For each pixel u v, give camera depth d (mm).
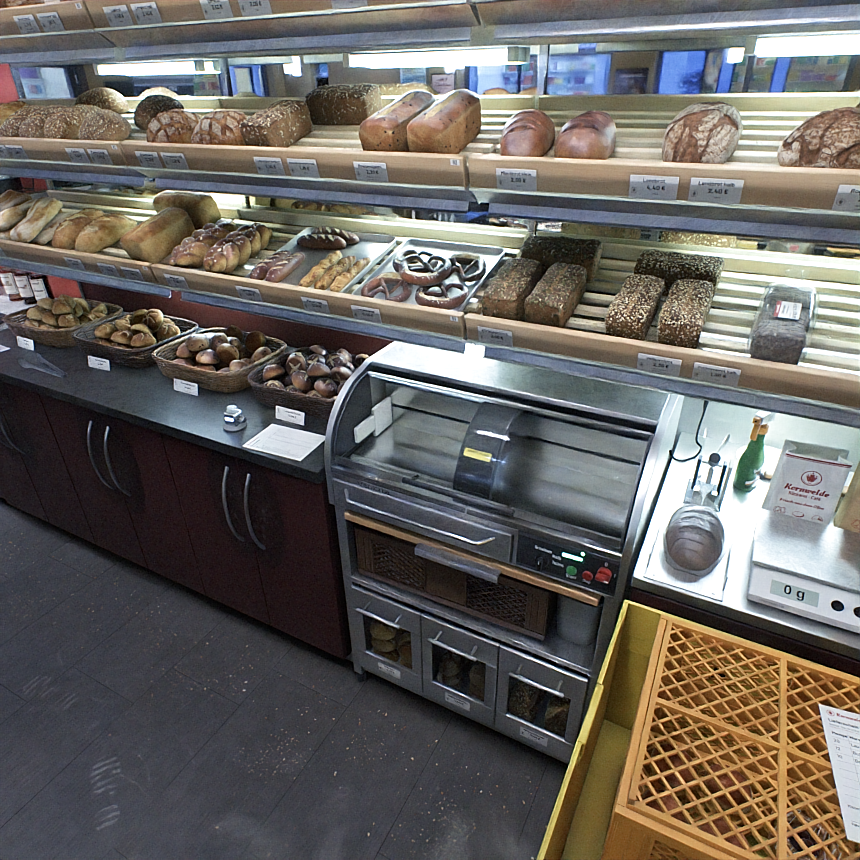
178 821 1741
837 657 1172
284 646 2278
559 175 1236
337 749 1923
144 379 2239
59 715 2041
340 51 1793
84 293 3030
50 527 2917
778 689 1088
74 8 1628
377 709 2043
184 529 2213
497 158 1275
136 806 1779
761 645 1184
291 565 1983
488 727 1981
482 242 1840
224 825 1730
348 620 1996
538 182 1267
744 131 1279
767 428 1504
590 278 1564
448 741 1940
